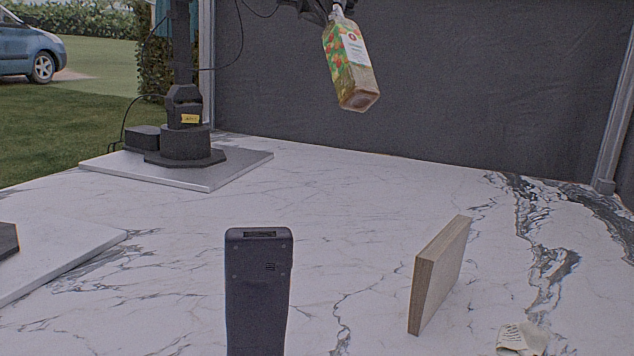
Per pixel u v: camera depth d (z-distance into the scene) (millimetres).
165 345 489
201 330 519
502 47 1244
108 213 819
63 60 9070
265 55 1463
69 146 4449
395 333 542
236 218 843
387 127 1411
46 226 714
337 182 1108
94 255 661
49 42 8630
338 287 634
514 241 840
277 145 1438
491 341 541
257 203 927
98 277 610
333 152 1405
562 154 1270
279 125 1522
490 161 1339
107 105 6869
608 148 1188
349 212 918
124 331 506
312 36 1400
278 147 1413
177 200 908
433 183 1164
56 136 4837
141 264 652
